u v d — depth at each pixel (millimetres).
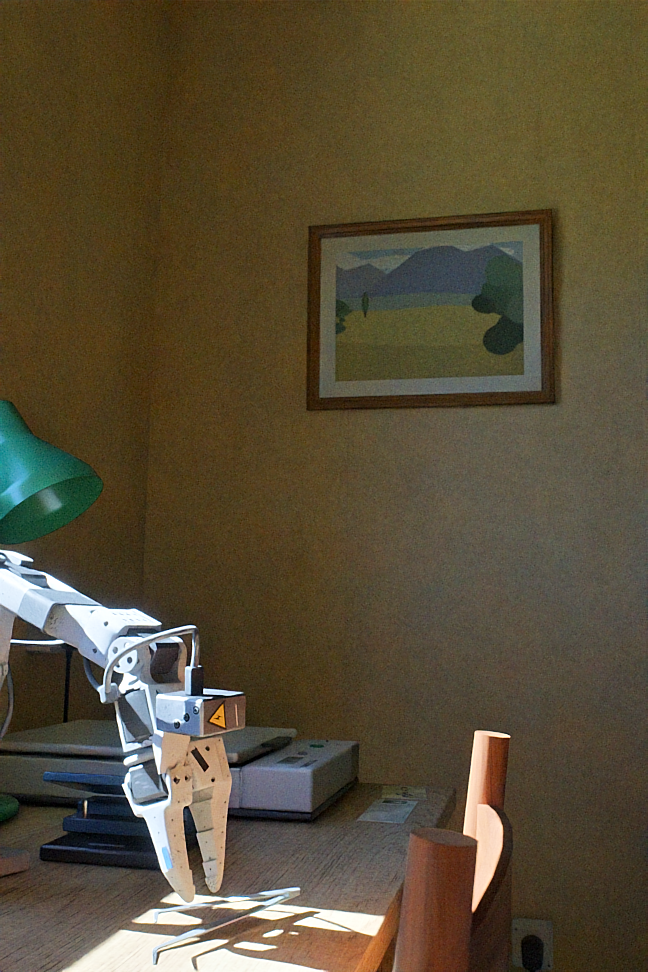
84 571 1636
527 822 1660
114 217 1770
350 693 1757
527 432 1757
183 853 641
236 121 1977
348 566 1792
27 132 1471
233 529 1851
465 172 1854
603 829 1632
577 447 1733
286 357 1879
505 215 1794
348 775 1206
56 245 1555
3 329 1398
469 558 1746
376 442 1815
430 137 1880
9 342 1413
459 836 341
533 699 1687
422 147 1881
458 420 1787
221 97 1993
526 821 1660
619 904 1610
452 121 1875
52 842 851
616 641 1671
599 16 1842
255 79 1982
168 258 1965
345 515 1808
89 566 1655
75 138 1624
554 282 1786
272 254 1917
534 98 1846
